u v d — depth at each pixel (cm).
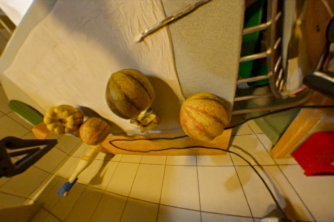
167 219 27.7
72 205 39.2
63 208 39.1
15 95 33.3
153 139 37.4
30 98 32.5
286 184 24.7
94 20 14.3
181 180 36.0
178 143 37.2
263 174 28.7
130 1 12.3
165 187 35.6
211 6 11.4
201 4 11.4
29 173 48.7
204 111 14.3
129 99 14.0
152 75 19.1
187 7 11.5
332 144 16.9
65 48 18.1
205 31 13.2
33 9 14.2
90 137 26.0
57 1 13.1
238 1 10.5
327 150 17.4
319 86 9.5
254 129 42.5
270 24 11.1
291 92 13.6
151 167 44.3
